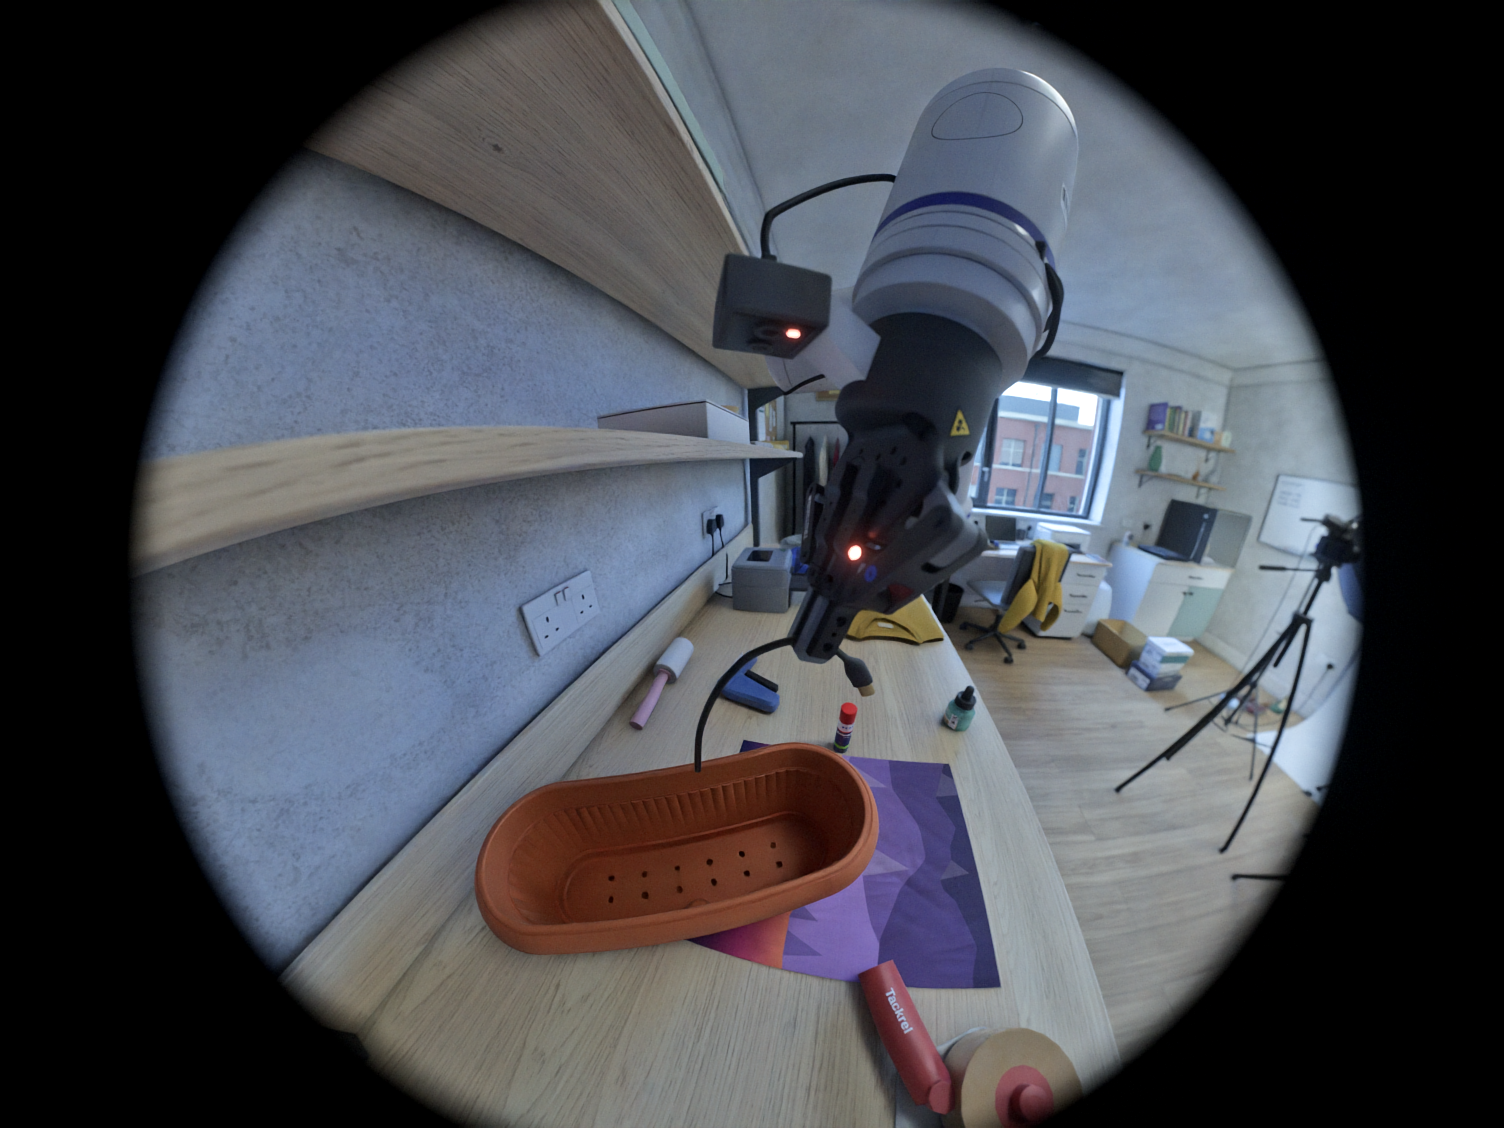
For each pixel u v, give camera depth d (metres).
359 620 0.177
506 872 0.185
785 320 0.093
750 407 1.272
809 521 0.185
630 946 0.143
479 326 0.244
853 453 0.156
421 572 0.235
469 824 0.237
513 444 0.101
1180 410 1.227
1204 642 1.423
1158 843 0.542
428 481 0.072
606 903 0.231
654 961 0.190
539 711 0.392
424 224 0.146
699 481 0.914
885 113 0.452
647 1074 0.100
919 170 0.075
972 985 0.140
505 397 0.302
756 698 0.530
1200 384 1.157
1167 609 1.523
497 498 0.317
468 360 0.245
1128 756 0.926
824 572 0.159
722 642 0.749
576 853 0.266
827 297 0.090
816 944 0.204
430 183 0.117
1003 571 2.390
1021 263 0.069
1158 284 0.698
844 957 0.190
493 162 0.125
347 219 0.088
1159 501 1.654
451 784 0.249
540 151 0.131
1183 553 1.462
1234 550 1.151
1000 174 0.058
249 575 0.094
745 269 0.082
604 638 0.542
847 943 0.202
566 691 0.417
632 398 0.553
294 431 0.112
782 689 0.585
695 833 0.304
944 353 0.093
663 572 0.748
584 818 0.265
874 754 0.427
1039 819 0.835
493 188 0.151
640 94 0.102
